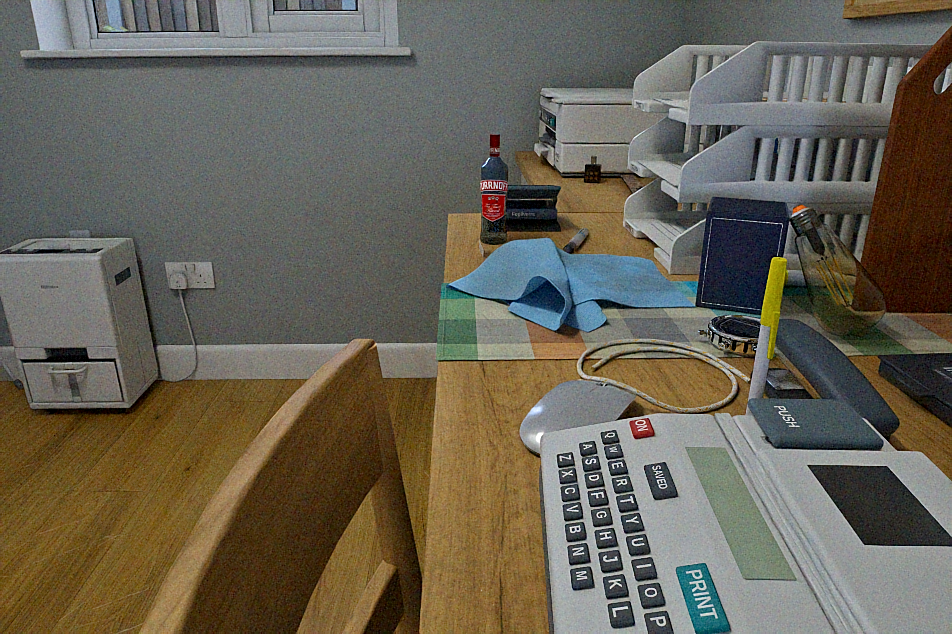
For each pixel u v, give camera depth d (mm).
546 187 1000
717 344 613
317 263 2047
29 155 1903
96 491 1601
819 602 257
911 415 503
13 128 1874
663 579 274
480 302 731
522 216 1051
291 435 365
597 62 1858
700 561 279
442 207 1995
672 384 552
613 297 738
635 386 548
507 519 390
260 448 343
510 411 509
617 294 752
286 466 357
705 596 257
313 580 386
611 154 1466
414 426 1895
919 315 697
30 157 1905
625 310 709
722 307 707
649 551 289
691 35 1768
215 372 2155
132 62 1821
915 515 286
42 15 1810
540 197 1046
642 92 985
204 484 1632
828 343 489
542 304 711
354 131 1907
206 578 261
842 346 621
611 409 473
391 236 2023
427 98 1881
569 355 602
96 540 1437
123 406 1920
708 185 789
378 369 479
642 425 378
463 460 447
